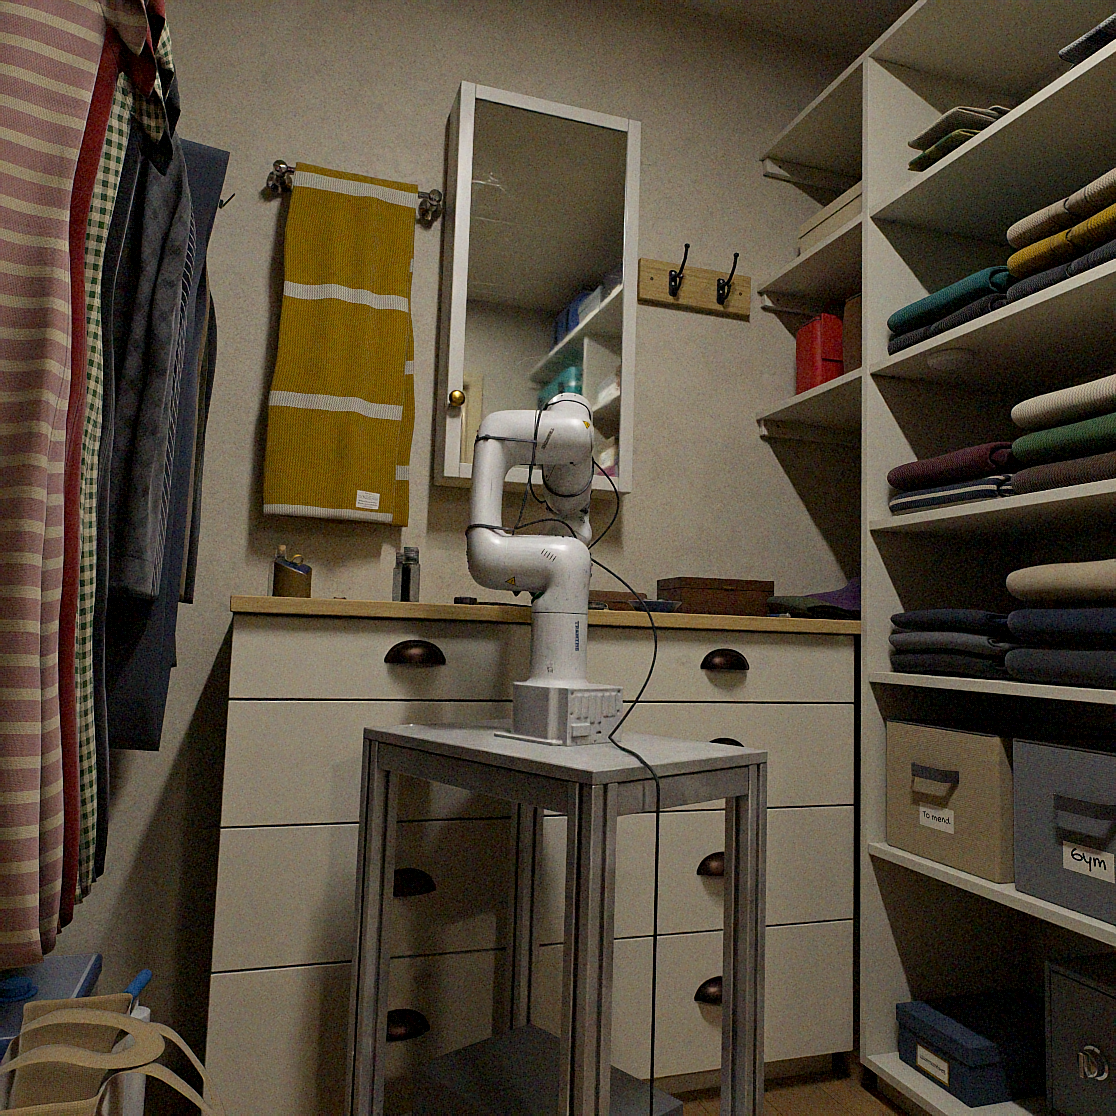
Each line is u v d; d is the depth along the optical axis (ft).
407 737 3.975
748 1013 3.677
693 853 5.382
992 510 4.819
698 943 5.349
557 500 4.713
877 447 5.877
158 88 2.915
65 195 2.381
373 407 5.992
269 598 4.640
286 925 4.617
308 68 6.293
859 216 6.078
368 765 4.207
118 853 5.554
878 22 7.439
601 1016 3.102
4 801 2.172
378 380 6.013
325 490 5.835
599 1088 3.081
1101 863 4.170
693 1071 5.280
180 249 3.623
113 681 3.927
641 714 5.339
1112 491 4.135
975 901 5.865
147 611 3.939
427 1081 3.960
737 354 7.248
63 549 2.351
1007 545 6.169
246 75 6.152
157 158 3.153
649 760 3.418
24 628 2.212
